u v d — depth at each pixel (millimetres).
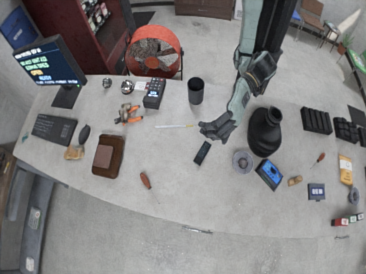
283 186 669
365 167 624
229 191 685
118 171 729
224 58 2352
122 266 1426
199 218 654
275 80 2159
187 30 2673
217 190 691
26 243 1282
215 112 830
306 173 677
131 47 1614
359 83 2055
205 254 1445
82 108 907
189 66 2321
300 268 1253
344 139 704
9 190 928
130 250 1491
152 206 683
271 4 634
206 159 745
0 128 1065
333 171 661
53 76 775
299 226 592
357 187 602
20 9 845
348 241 1228
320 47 2451
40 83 860
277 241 1413
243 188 685
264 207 645
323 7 1958
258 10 573
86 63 1748
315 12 2109
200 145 771
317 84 2115
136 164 757
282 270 1284
